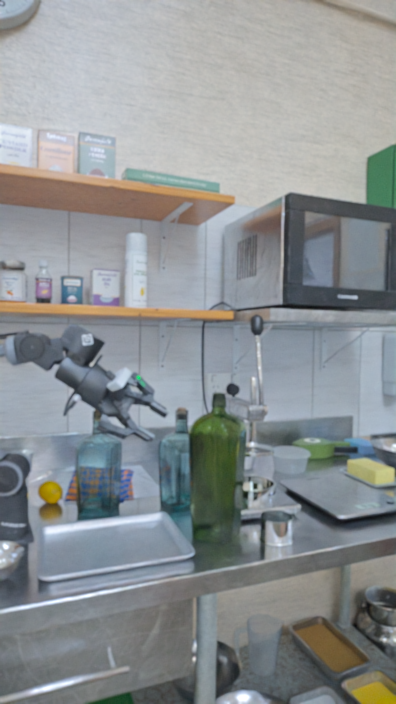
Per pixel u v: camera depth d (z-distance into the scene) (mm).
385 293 1214
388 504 1000
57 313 1051
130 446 1379
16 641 647
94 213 1321
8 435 1272
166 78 1403
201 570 744
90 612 671
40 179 1035
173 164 1423
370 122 1698
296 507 972
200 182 1239
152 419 1425
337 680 1368
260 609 1608
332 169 1643
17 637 647
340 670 1402
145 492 1109
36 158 1275
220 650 1419
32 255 1276
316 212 1124
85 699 687
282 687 1359
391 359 1703
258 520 952
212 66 1457
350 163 1672
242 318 1210
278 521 895
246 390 1543
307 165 1604
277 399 1590
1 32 1228
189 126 1437
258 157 1531
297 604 1665
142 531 885
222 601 1550
